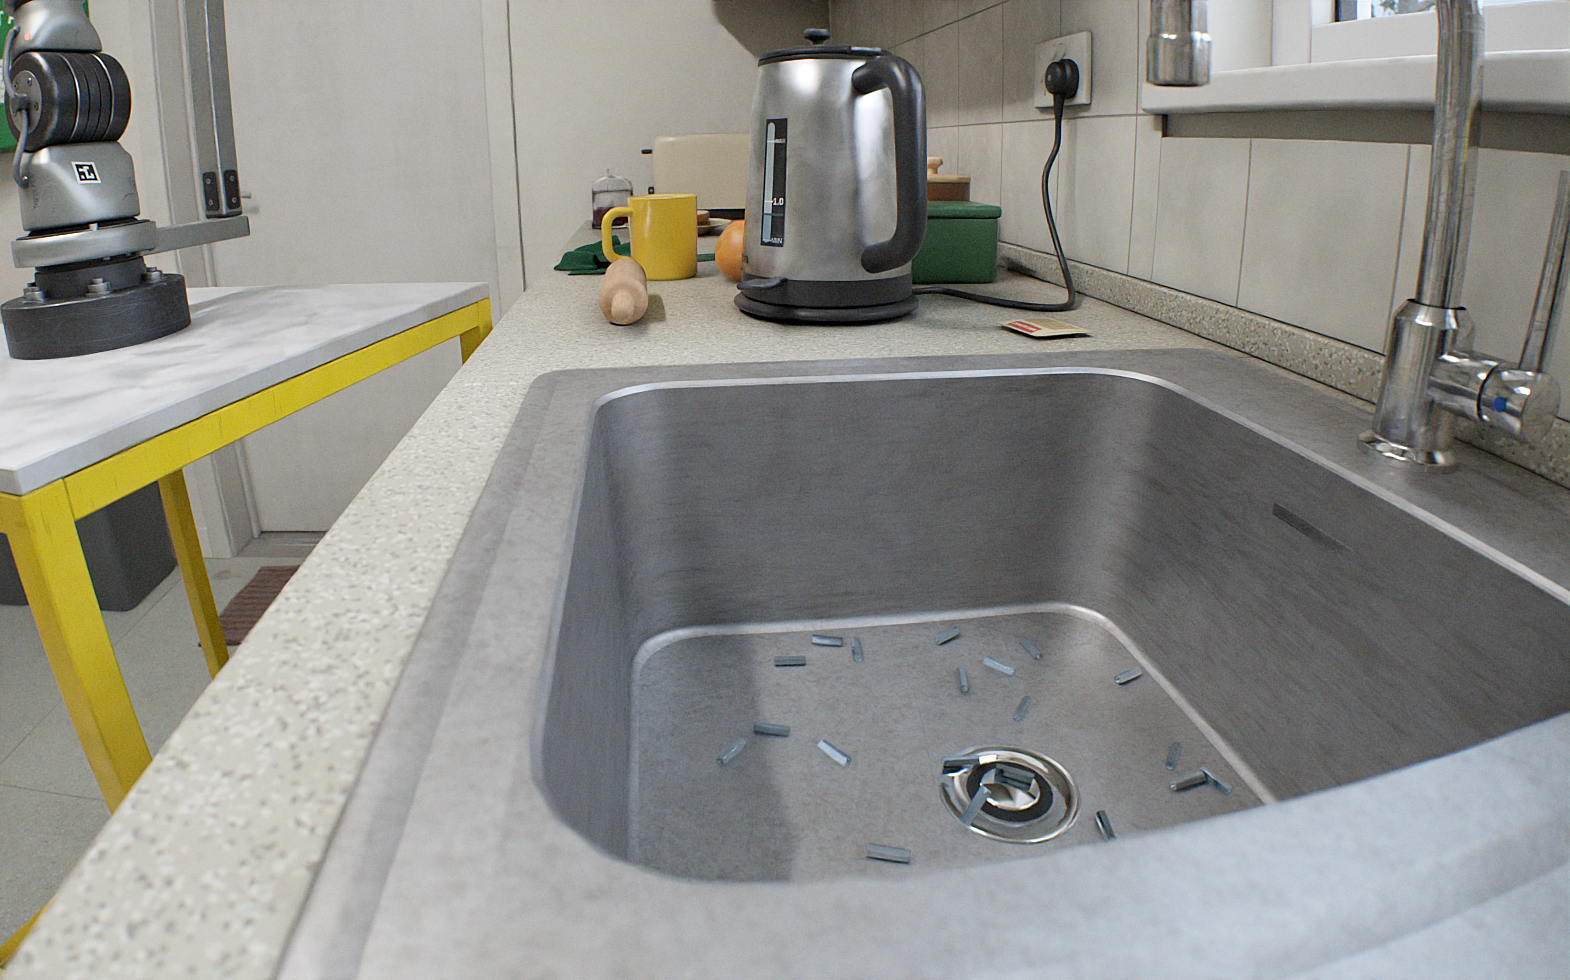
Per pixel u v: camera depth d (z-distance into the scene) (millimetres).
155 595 1998
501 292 1991
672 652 520
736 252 865
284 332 637
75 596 380
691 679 491
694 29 1825
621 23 1821
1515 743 142
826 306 654
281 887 149
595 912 143
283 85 2003
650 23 1821
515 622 248
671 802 389
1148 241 658
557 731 224
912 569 533
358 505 345
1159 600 457
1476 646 231
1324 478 327
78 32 597
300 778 183
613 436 491
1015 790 370
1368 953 110
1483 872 114
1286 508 352
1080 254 783
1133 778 369
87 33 606
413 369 2225
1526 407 243
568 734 242
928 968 125
